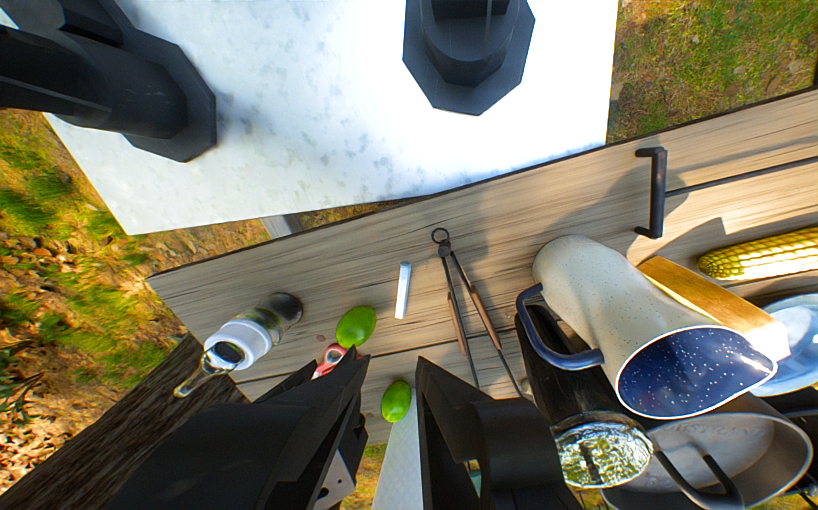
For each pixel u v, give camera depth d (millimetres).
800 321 302
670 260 278
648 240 269
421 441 72
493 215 263
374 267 292
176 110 309
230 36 296
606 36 286
